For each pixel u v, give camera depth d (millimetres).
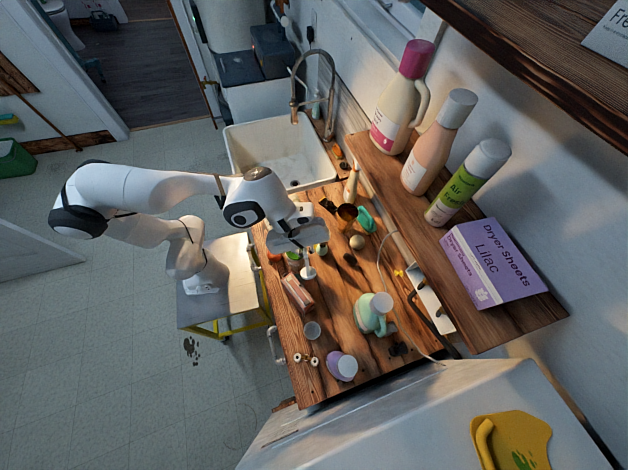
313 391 817
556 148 456
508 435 473
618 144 224
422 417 484
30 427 1463
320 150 1439
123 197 547
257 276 1937
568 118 431
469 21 313
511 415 488
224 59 1615
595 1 328
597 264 450
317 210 1175
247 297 1156
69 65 2024
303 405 799
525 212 537
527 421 485
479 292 494
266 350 1681
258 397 1549
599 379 503
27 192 2264
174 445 1430
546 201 494
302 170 1760
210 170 2459
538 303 521
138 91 3050
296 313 940
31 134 2343
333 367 725
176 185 610
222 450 1424
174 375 1595
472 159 441
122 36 3659
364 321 809
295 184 1695
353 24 929
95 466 1387
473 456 459
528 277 467
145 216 767
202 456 1410
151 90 3069
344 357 651
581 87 237
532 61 264
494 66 517
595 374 507
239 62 1603
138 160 2498
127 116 2819
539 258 537
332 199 1209
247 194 592
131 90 3054
